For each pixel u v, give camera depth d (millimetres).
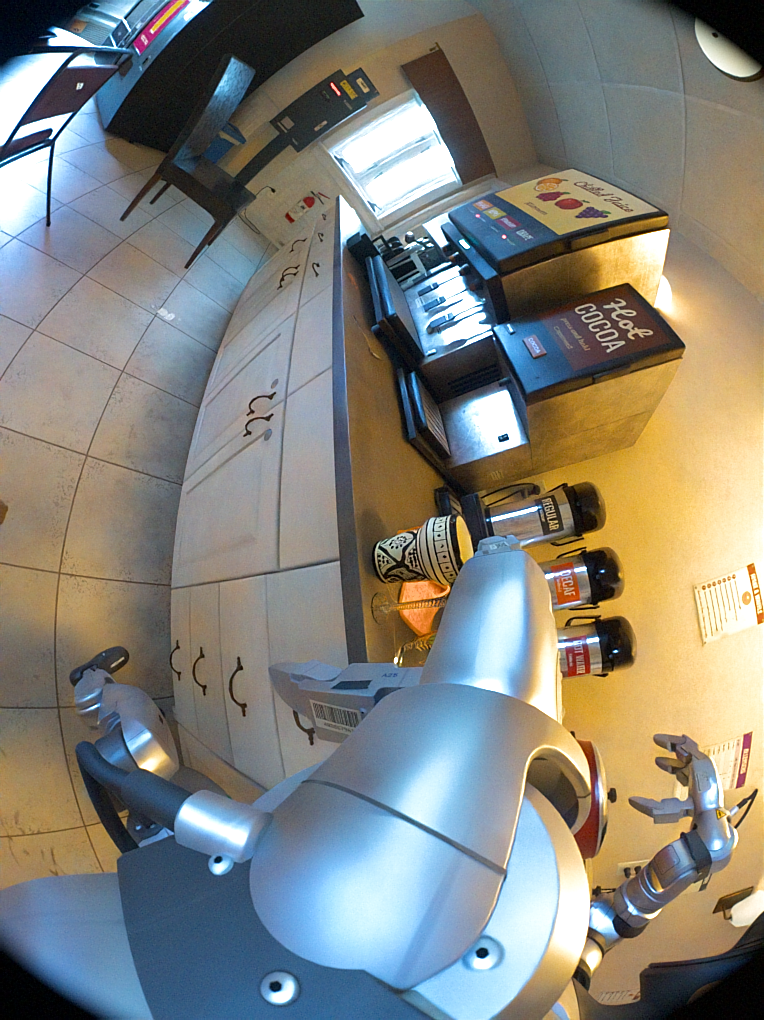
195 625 571
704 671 411
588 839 236
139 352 810
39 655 364
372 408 466
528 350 452
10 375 366
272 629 409
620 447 650
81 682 340
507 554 105
